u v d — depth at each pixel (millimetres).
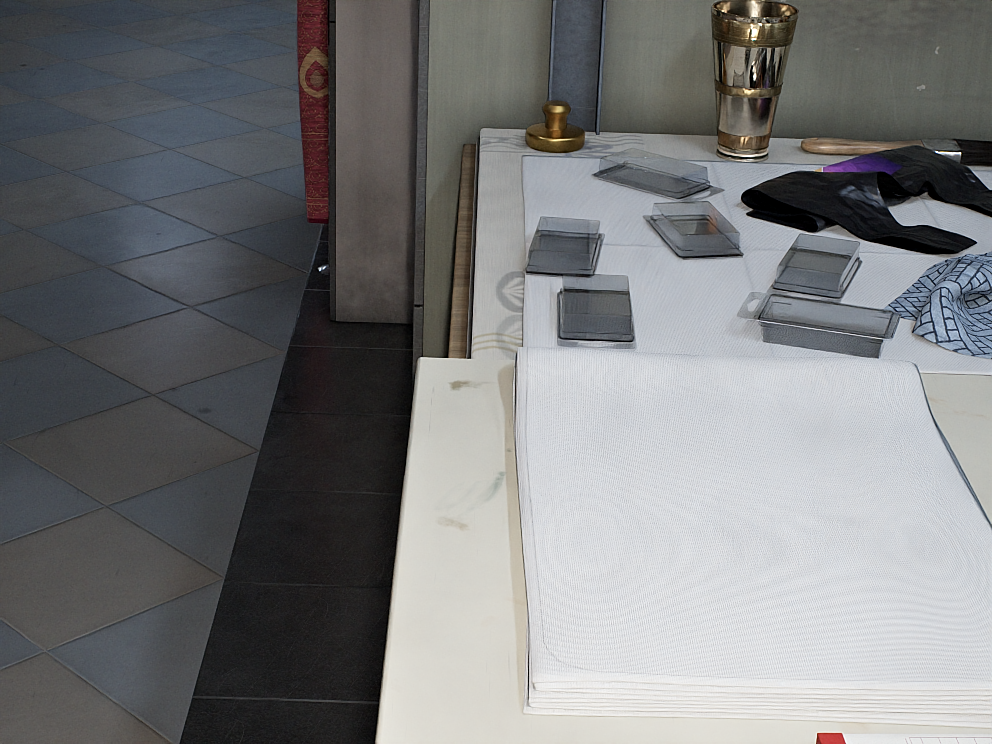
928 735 924
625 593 1021
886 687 945
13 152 4692
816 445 1204
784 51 1931
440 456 1210
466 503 1151
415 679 967
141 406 3322
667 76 2060
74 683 2503
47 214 4264
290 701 2481
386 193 3619
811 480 1158
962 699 946
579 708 940
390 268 3681
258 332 3658
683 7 2029
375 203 3628
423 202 2117
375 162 3595
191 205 4357
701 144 2034
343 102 3548
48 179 4501
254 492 3032
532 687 947
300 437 3227
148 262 3998
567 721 937
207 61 5602
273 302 3808
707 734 930
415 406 1281
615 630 985
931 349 1510
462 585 1058
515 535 1115
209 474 3085
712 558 1062
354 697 2495
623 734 928
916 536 1091
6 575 2760
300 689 2508
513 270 1650
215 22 6073
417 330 2180
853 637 988
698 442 1203
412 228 3648
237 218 4283
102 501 2985
